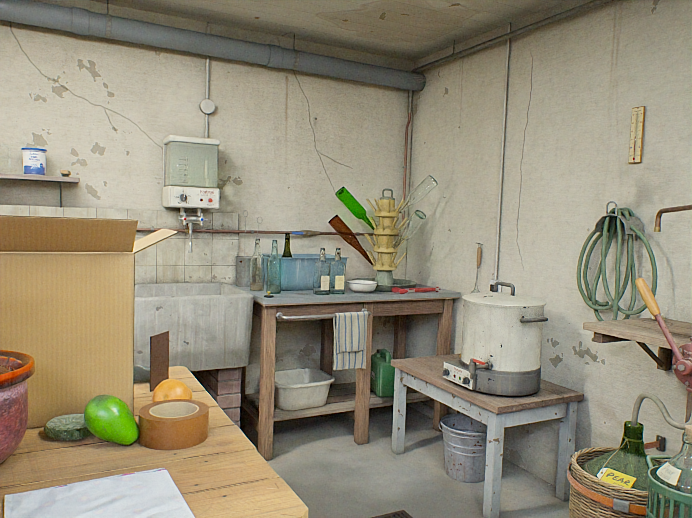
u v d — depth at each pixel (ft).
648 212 7.668
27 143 9.343
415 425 11.583
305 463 9.591
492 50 10.358
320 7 9.524
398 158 12.556
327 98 11.679
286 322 11.679
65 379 3.354
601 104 8.317
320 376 11.173
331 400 11.005
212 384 9.629
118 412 3.058
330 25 10.396
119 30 9.416
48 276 3.270
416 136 12.497
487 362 8.144
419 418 12.003
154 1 9.516
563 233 8.939
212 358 9.068
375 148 12.275
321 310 9.925
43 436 3.190
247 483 2.726
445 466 9.411
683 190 7.246
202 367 9.012
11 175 8.801
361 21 10.129
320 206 11.805
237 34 10.745
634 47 7.843
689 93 7.175
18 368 2.934
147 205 10.267
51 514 2.352
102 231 3.250
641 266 7.760
